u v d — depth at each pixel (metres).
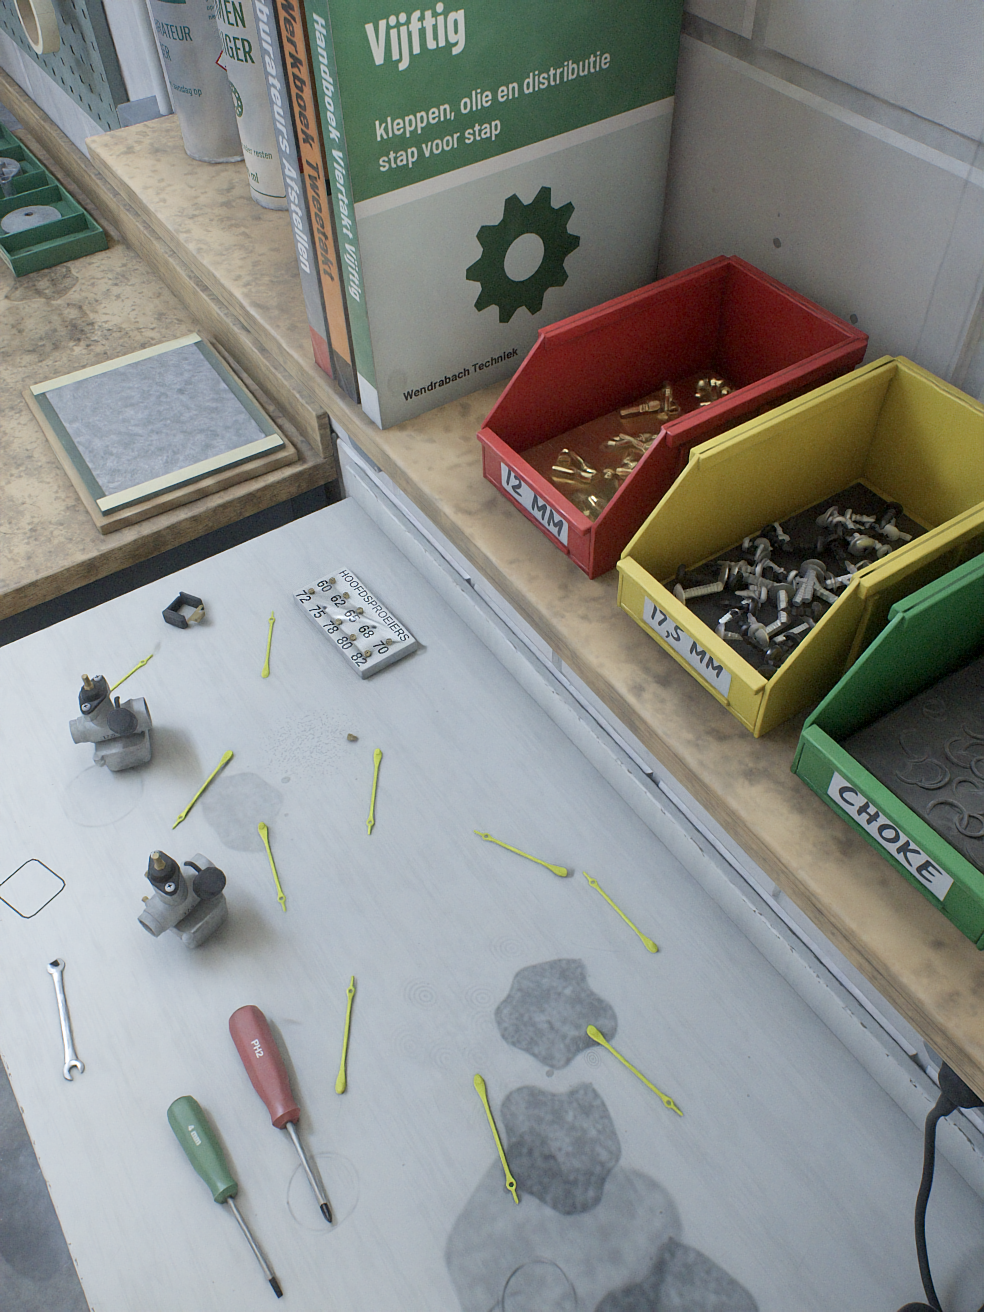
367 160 0.527
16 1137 1.765
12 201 1.843
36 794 1.107
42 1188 1.713
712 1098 0.890
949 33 0.474
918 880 0.428
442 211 0.568
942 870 0.413
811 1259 0.814
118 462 1.379
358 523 1.361
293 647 1.227
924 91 0.494
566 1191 0.847
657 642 0.522
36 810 1.094
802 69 0.551
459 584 1.215
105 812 1.090
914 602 0.433
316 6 0.482
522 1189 0.849
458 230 0.581
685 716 0.493
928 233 0.522
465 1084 0.903
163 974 0.975
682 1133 0.874
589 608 0.539
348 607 1.244
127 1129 0.889
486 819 1.070
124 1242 0.836
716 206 0.634
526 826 1.064
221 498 1.369
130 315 1.652
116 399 1.467
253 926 1.003
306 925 1.002
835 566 0.538
